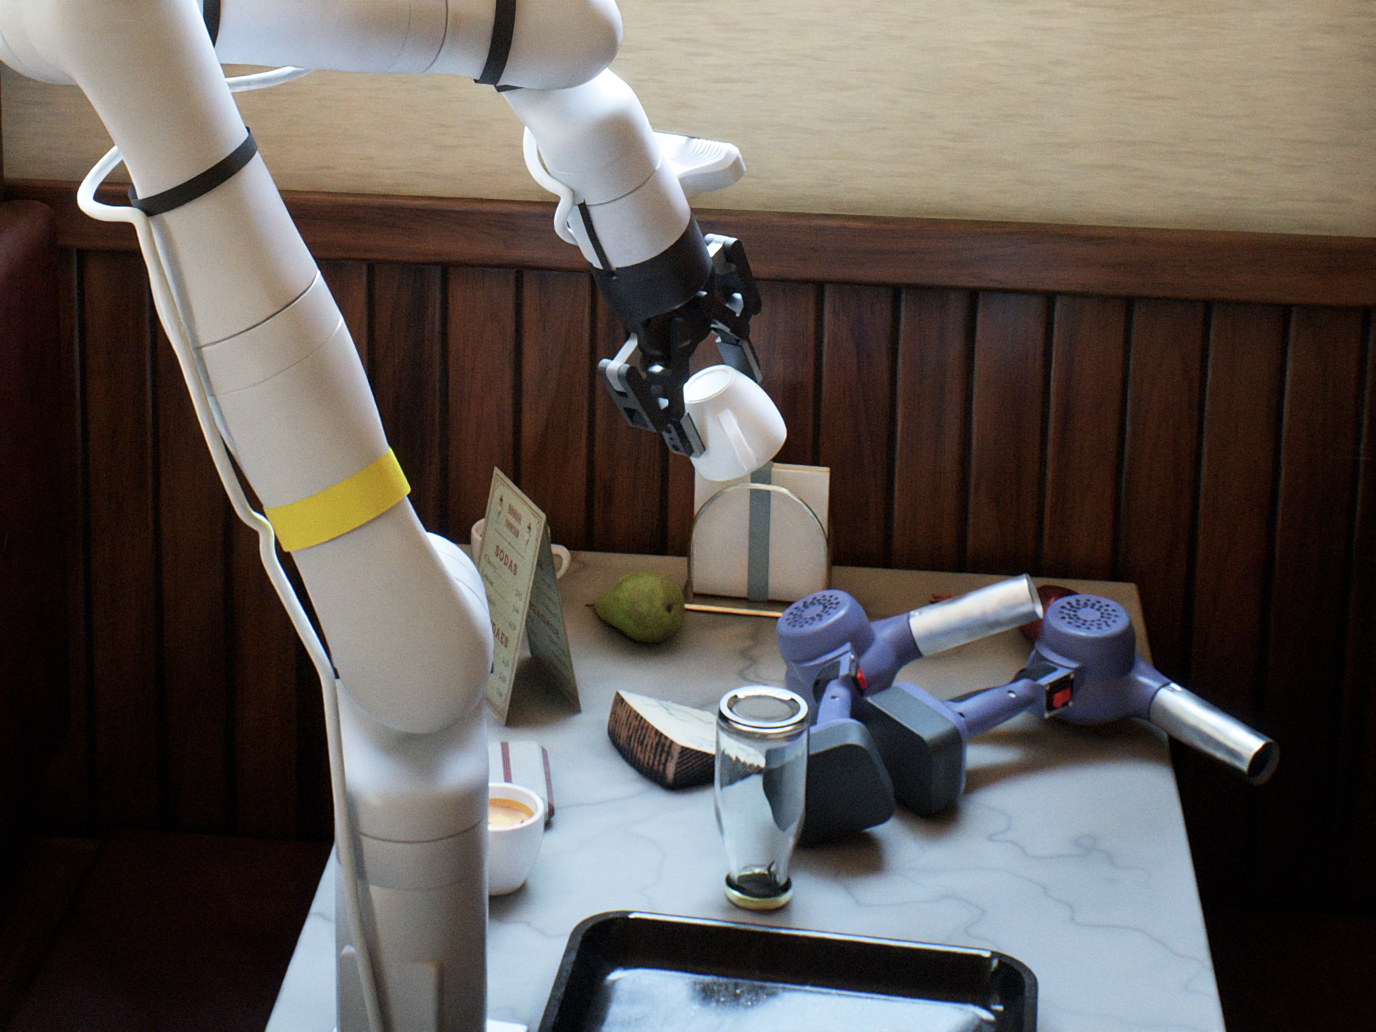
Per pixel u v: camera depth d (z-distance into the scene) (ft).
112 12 5.078
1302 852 8.339
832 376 8.198
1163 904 6.471
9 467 7.765
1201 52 7.881
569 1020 5.907
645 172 5.957
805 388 8.215
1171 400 8.092
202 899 8.179
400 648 5.393
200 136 5.179
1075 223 8.027
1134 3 7.873
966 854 6.677
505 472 8.380
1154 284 7.964
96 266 8.394
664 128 8.110
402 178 8.236
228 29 5.460
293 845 8.475
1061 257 7.979
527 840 6.429
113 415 8.490
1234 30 7.857
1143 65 7.908
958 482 8.221
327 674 5.498
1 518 7.708
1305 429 8.064
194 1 5.210
